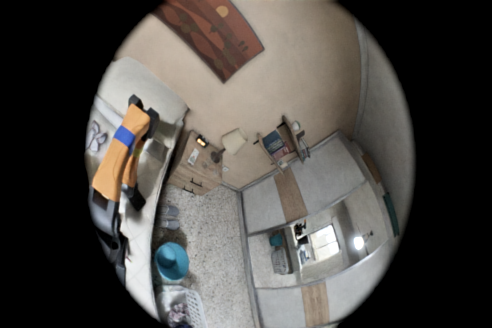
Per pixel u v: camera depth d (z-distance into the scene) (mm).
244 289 976
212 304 559
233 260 1159
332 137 1282
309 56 554
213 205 1374
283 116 962
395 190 470
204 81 629
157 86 346
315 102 888
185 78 567
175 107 461
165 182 897
